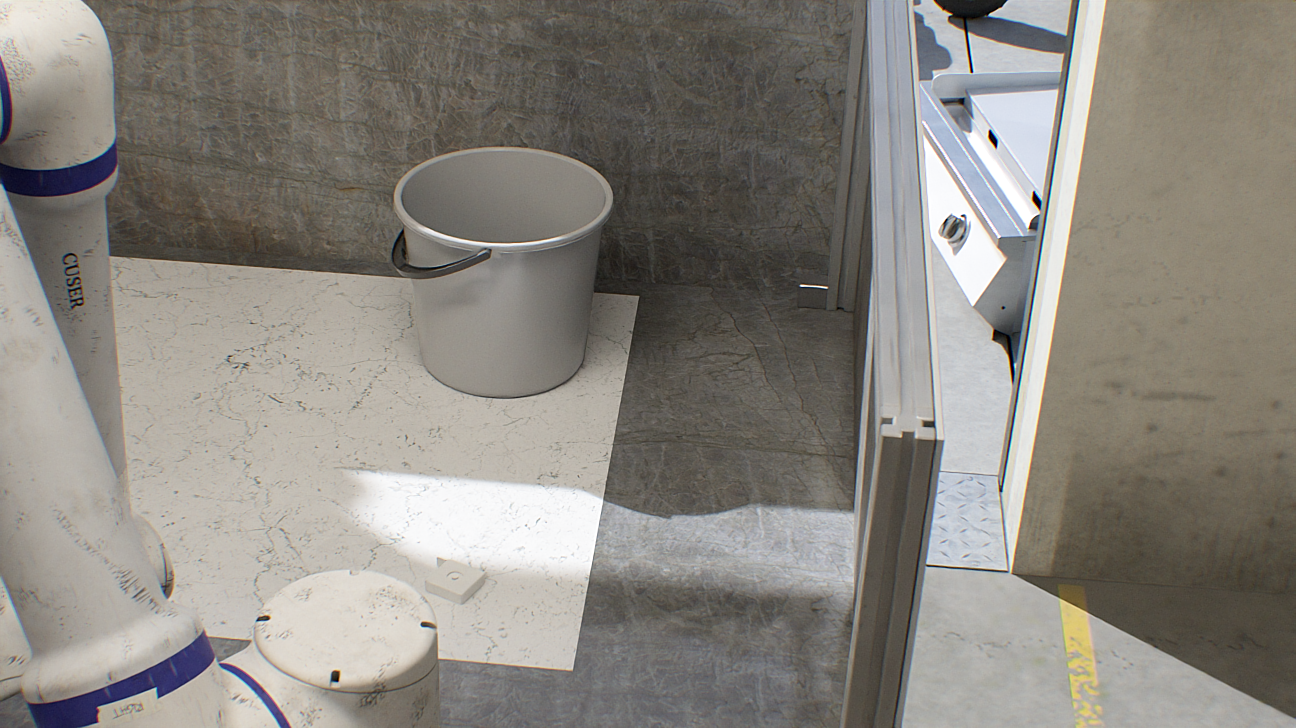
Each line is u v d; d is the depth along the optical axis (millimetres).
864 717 1649
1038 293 3515
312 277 2921
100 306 1797
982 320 4303
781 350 2797
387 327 2811
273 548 2382
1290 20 2994
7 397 1580
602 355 2769
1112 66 3062
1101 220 3201
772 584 2359
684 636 2275
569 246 2558
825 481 2537
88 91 1663
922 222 1776
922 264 1711
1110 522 3503
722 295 2918
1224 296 3251
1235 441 3393
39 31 1619
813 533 2445
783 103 2774
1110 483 3461
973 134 4697
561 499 2485
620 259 2926
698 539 2428
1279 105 3068
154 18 2793
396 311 2848
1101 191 3174
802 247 2888
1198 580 3552
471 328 2602
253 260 2959
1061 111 3378
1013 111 4650
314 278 2919
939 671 3351
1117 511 3490
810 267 2904
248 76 2827
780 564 2392
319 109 2845
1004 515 3728
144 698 1603
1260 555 3512
